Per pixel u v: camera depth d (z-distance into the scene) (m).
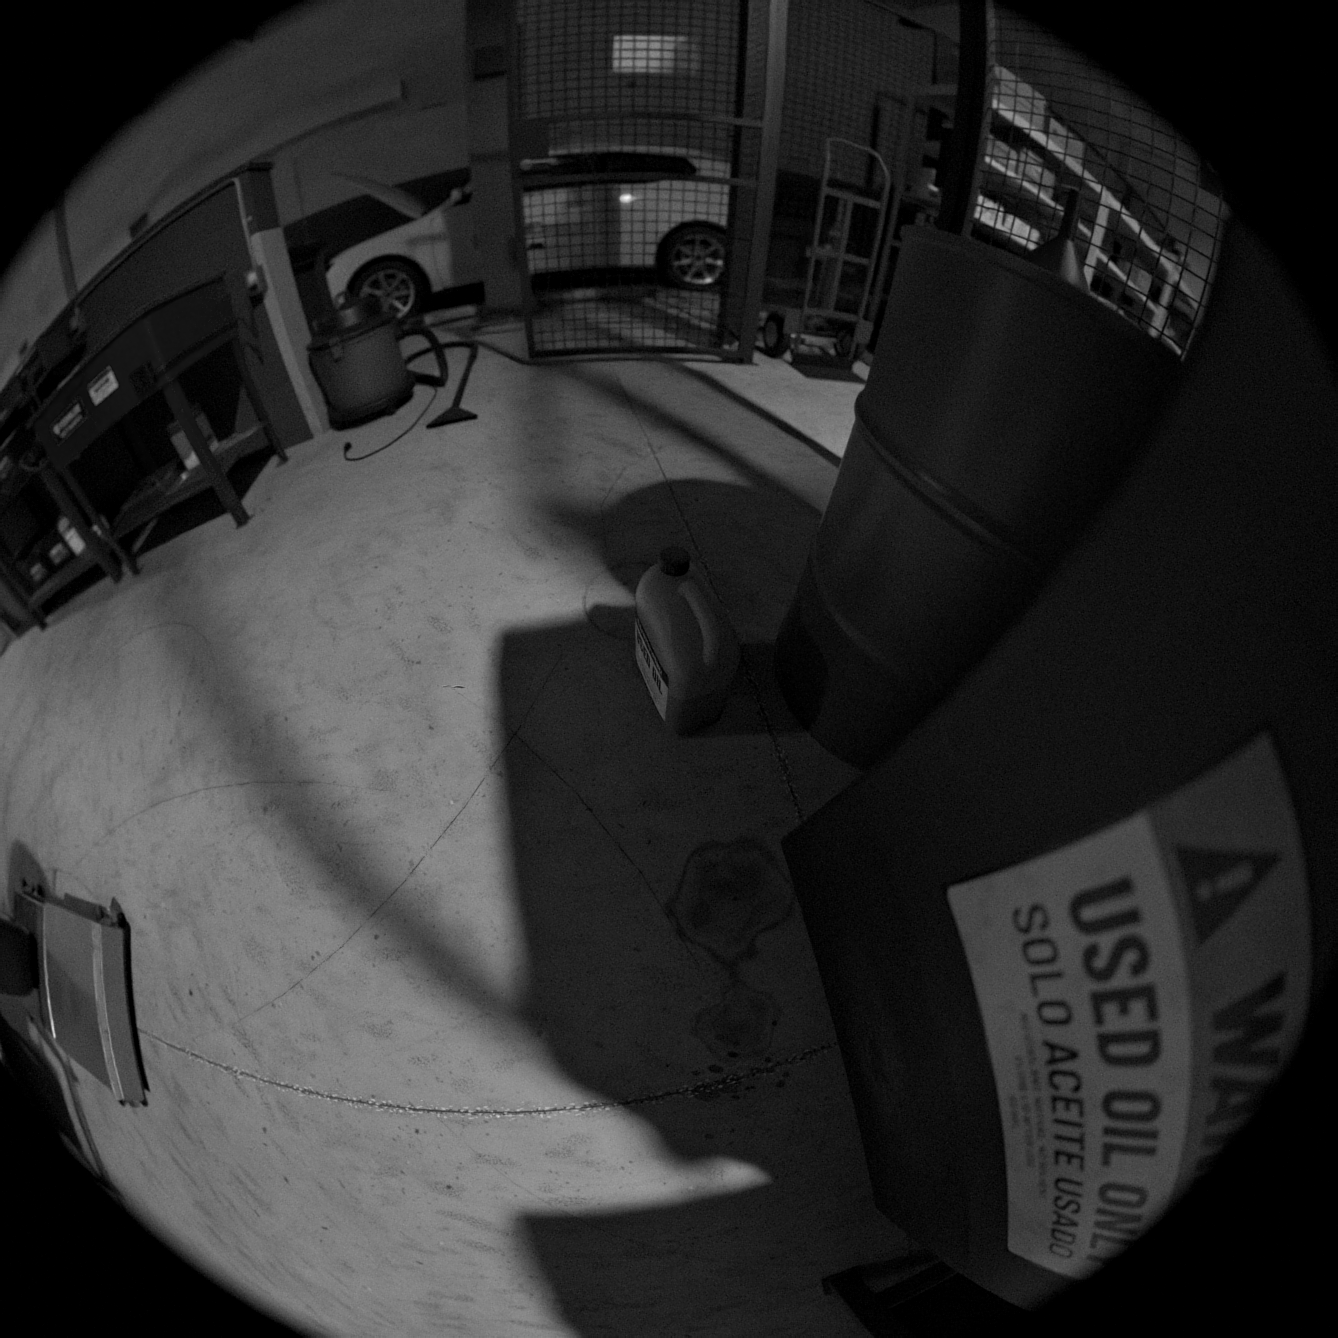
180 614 0.921
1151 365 0.134
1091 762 0.147
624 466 1.228
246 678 0.801
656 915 0.596
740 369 1.767
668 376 1.671
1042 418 0.238
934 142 0.770
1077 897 0.146
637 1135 0.400
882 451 0.408
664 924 0.588
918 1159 0.217
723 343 1.990
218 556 1.064
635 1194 0.336
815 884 0.493
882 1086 0.316
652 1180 0.353
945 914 0.260
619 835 0.664
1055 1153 0.080
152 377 0.571
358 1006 0.475
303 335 1.189
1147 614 0.110
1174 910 0.084
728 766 0.731
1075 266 0.198
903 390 0.354
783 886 0.618
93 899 0.416
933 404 0.323
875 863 0.359
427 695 0.794
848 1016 0.409
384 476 1.242
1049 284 0.159
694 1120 0.415
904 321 0.318
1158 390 0.143
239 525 1.145
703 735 0.763
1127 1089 0.062
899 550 0.442
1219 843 0.068
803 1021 0.498
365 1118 0.361
